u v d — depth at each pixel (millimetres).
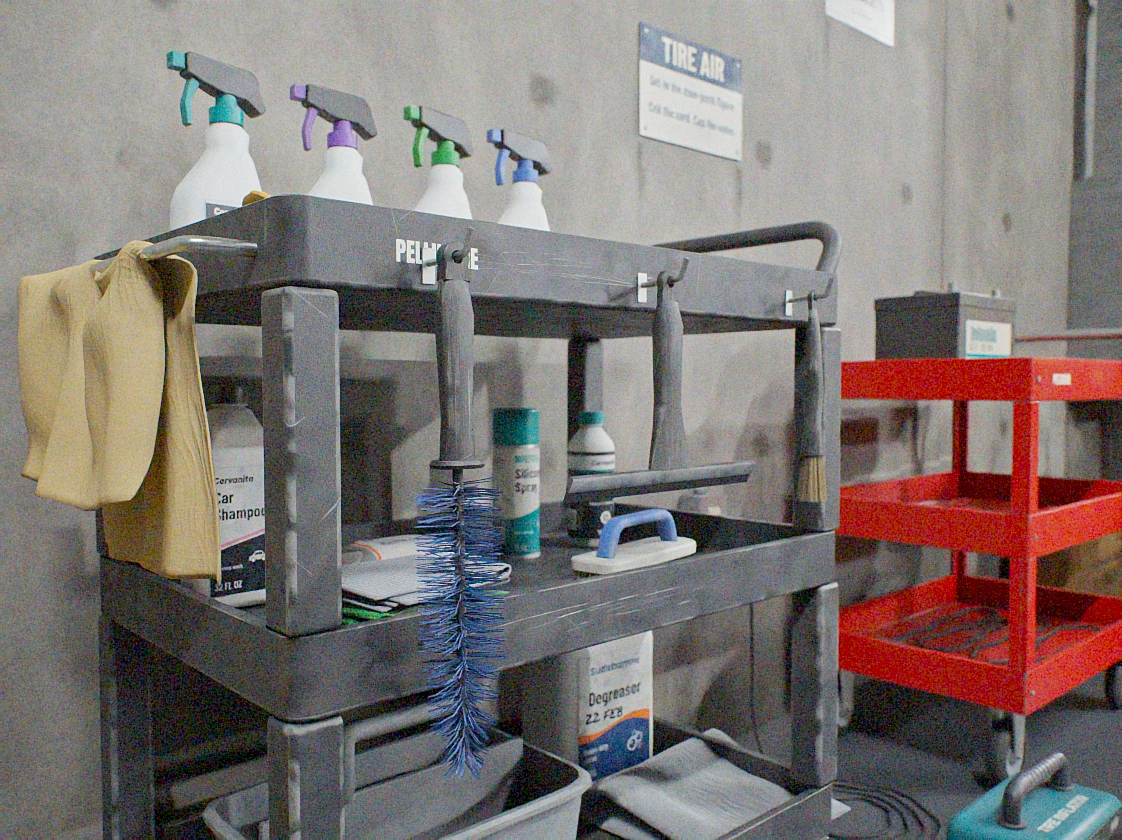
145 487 780
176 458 737
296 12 1223
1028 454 1557
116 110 1077
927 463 2454
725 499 1781
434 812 1051
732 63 1841
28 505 1027
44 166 1028
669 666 1771
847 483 2186
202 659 783
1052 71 2948
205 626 776
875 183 2233
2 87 999
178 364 735
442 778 1057
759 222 1923
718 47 1816
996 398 1594
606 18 1607
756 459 1940
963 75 2530
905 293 2348
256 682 705
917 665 1713
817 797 1137
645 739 1313
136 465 689
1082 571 2624
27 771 1034
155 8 1102
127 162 1086
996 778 1630
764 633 1977
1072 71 3062
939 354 1773
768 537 1222
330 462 678
